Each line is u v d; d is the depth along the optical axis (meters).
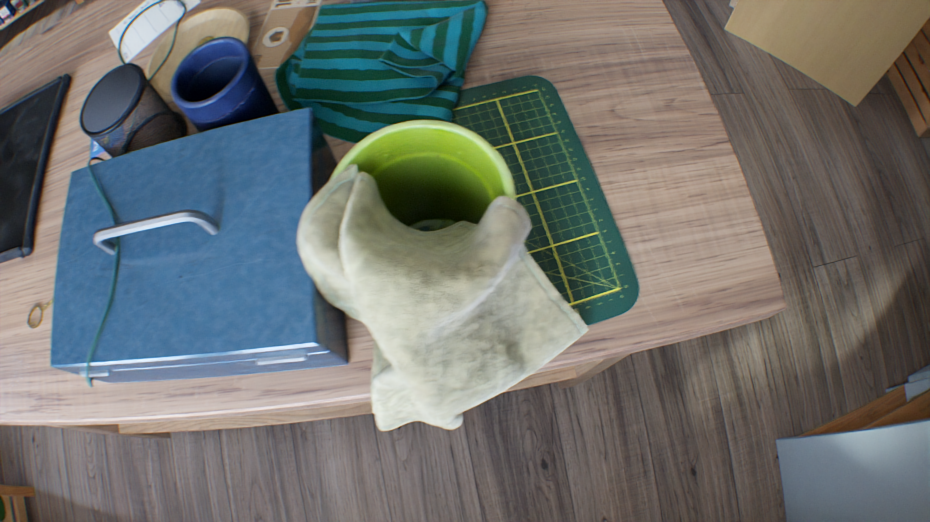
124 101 0.382
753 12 1.459
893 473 0.686
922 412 0.815
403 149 0.359
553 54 0.502
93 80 0.518
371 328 0.299
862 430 0.805
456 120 0.472
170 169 0.365
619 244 0.433
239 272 0.337
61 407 0.386
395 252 0.304
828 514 0.900
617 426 1.195
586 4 0.528
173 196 0.357
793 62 1.538
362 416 1.209
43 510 1.069
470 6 0.499
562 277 0.424
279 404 0.395
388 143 0.349
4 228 0.435
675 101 0.485
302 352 0.340
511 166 0.456
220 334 0.323
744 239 0.437
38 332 0.411
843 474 0.858
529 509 1.135
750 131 1.461
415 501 1.143
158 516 1.103
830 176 1.415
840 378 1.209
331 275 0.334
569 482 1.155
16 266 0.436
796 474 1.057
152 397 0.394
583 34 0.512
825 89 1.533
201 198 0.355
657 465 1.161
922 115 1.511
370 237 0.314
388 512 1.134
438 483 1.158
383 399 0.378
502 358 0.350
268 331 0.324
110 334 0.322
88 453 1.148
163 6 0.552
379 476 1.162
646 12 0.526
